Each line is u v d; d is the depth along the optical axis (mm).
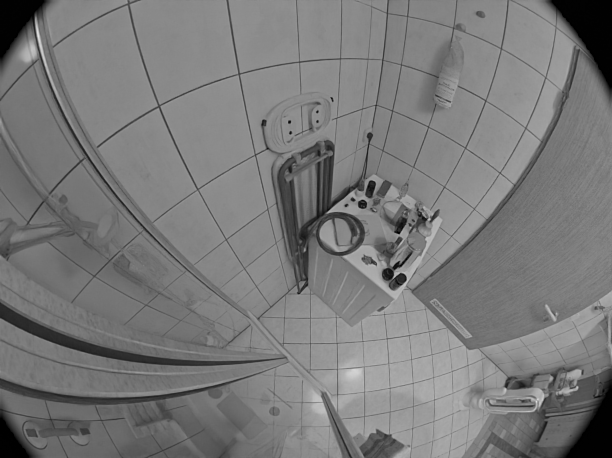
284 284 1437
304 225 1028
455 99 513
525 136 340
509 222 571
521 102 275
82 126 167
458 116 553
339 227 890
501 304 748
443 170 779
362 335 1376
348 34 429
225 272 815
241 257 838
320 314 1495
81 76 112
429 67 497
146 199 386
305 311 1515
